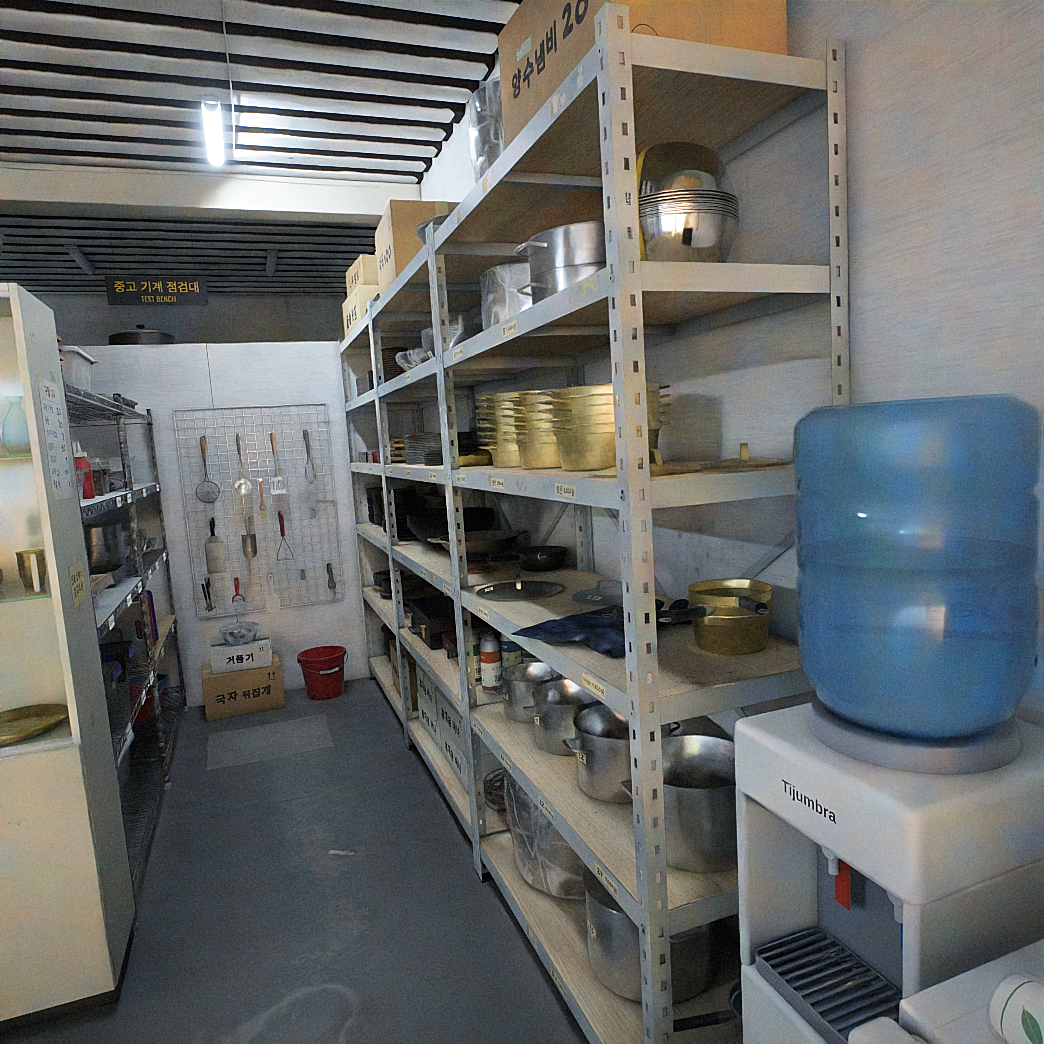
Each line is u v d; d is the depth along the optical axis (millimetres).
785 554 1493
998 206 1010
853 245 1251
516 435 1882
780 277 1219
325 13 2316
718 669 1333
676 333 1763
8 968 1741
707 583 1535
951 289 1089
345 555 4329
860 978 1016
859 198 1229
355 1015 1796
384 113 3030
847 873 992
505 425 1884
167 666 4043
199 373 3968
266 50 2495
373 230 4679
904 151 1139
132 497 2954
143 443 3904
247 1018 1808
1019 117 971
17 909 1737
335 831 2673
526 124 1467
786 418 1449
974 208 1042
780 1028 997
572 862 1973
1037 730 929
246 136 3161
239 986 1919
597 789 1646
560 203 1839
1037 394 987
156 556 3594
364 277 3708
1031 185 965
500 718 2173
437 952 2001
